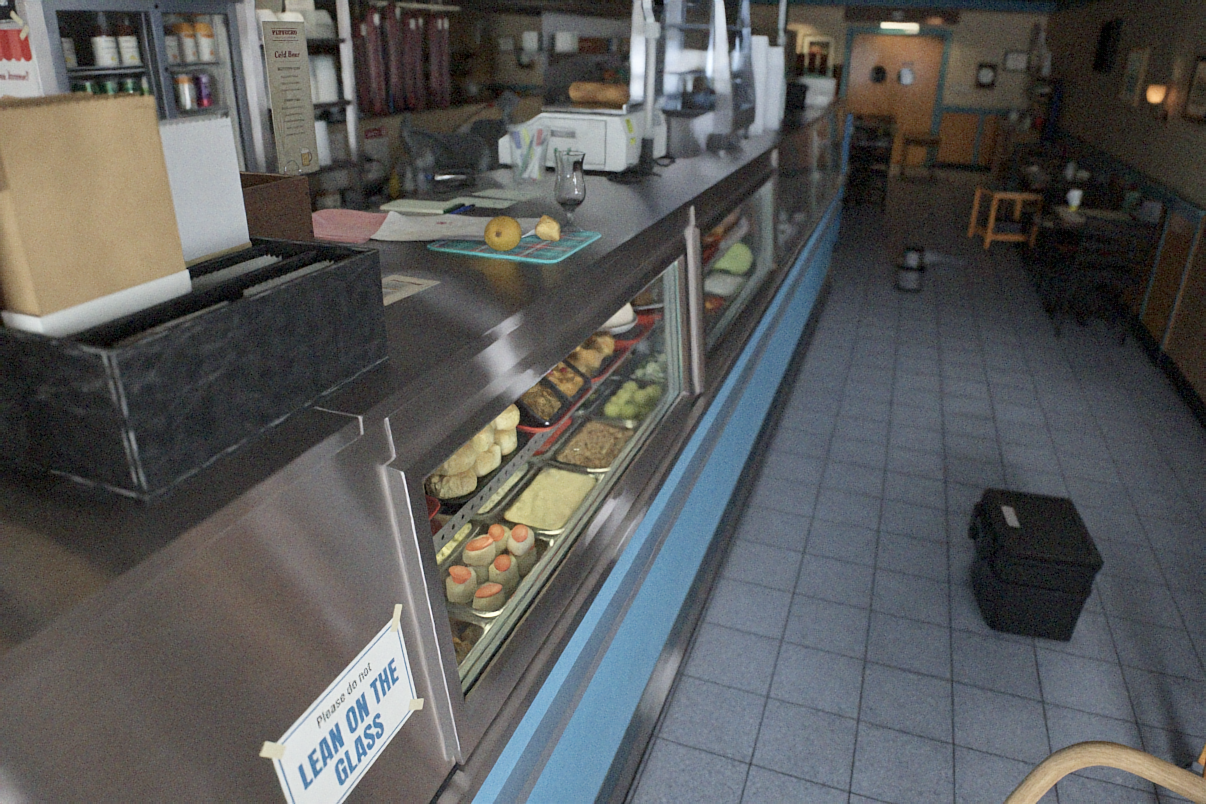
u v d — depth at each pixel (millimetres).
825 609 2760
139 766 610
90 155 631
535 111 6537
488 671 1149
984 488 3532
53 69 2109
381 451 888
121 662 592
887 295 6238
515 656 1206
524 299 1161
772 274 3214
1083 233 5135
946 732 2257
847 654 2555
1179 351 4652
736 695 2388
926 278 6727
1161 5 5950
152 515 626
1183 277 4714
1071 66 9294
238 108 2814
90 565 564
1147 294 5349
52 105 591
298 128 1313
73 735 556
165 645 630
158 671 624
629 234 1557
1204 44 4910
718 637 2624
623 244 1492
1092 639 2619
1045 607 2568
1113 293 6165
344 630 845
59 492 653
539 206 1799
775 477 3597
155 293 713
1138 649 2571
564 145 2244
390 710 931
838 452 3826
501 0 5367
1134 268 5747
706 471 2572
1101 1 8101
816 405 4316
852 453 3818
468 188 2000
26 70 2083
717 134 3280
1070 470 3693
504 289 1205
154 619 619
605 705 1825
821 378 4664
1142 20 6443
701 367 2217
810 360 4924
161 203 705
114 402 600
